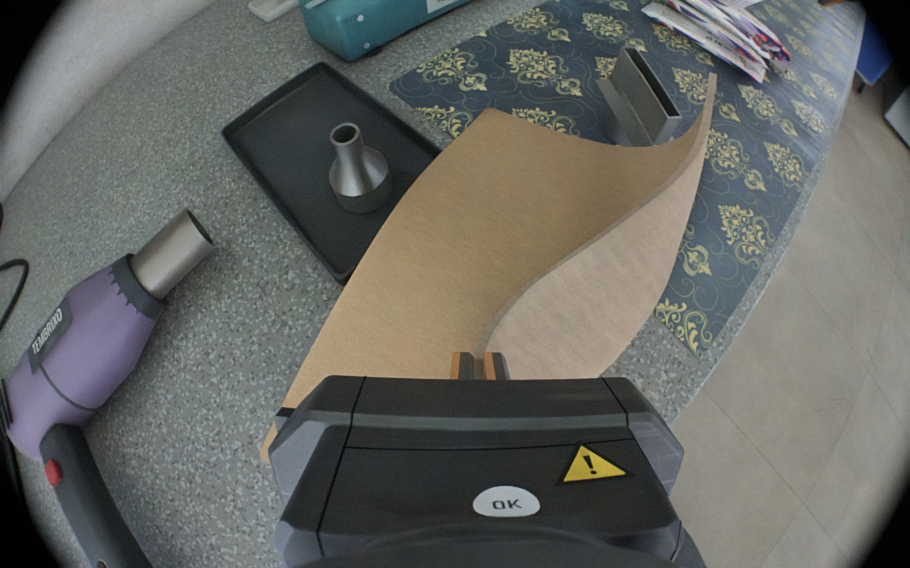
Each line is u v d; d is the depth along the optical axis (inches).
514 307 7.58
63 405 7.58
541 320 7.82
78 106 15.21
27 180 13.68
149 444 9.35
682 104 13.11
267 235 11.55
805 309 46.81
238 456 9.35
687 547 31.88
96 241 11.85
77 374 7.71
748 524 37.39
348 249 11.17
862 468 37.43
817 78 14.46
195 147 13.03
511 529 2.52
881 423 39.38
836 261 49.29
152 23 15.67
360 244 11.22
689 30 14.11
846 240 50.61
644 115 10.89
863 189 54.55
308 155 12.39
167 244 9.16
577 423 4.18
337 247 11.21
